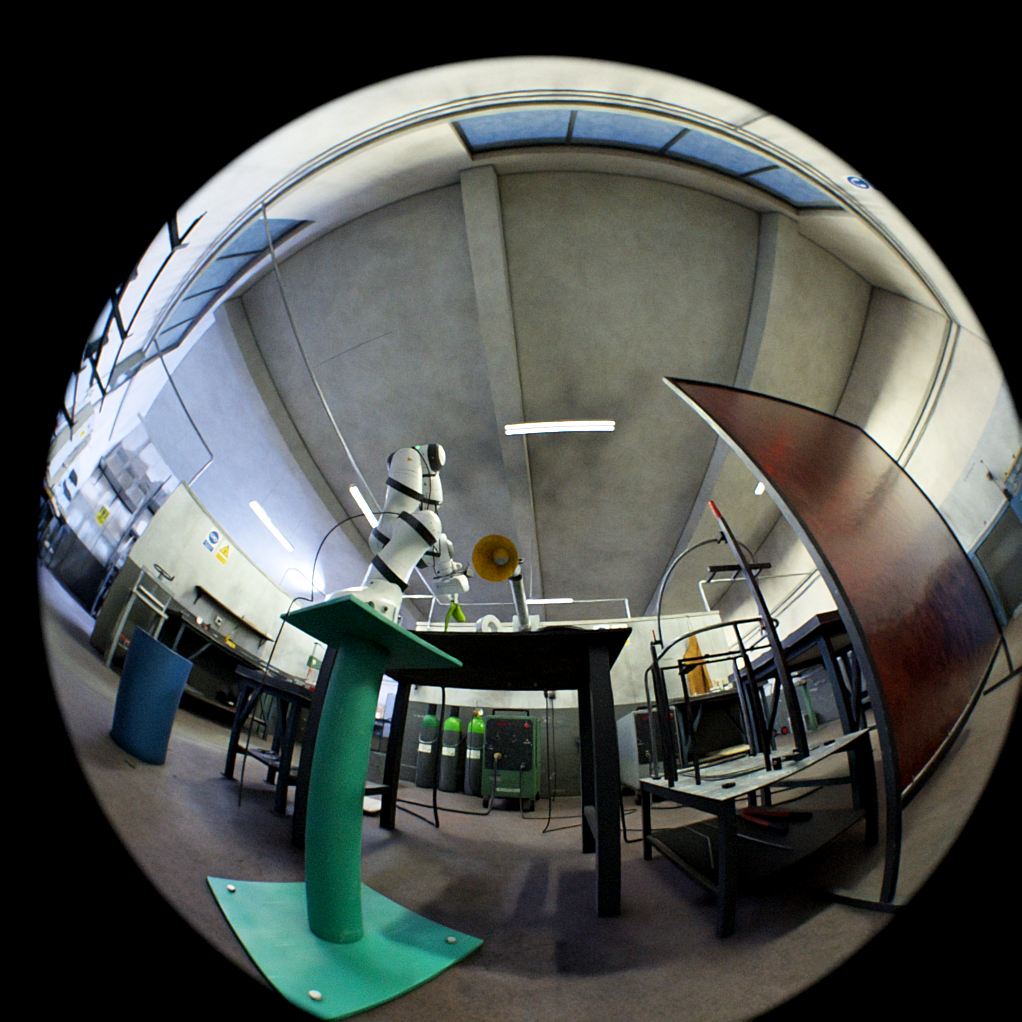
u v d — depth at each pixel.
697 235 1.366
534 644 0.873
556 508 4.678
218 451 3.023
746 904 0.218
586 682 1.293
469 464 3.975
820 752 0.388
